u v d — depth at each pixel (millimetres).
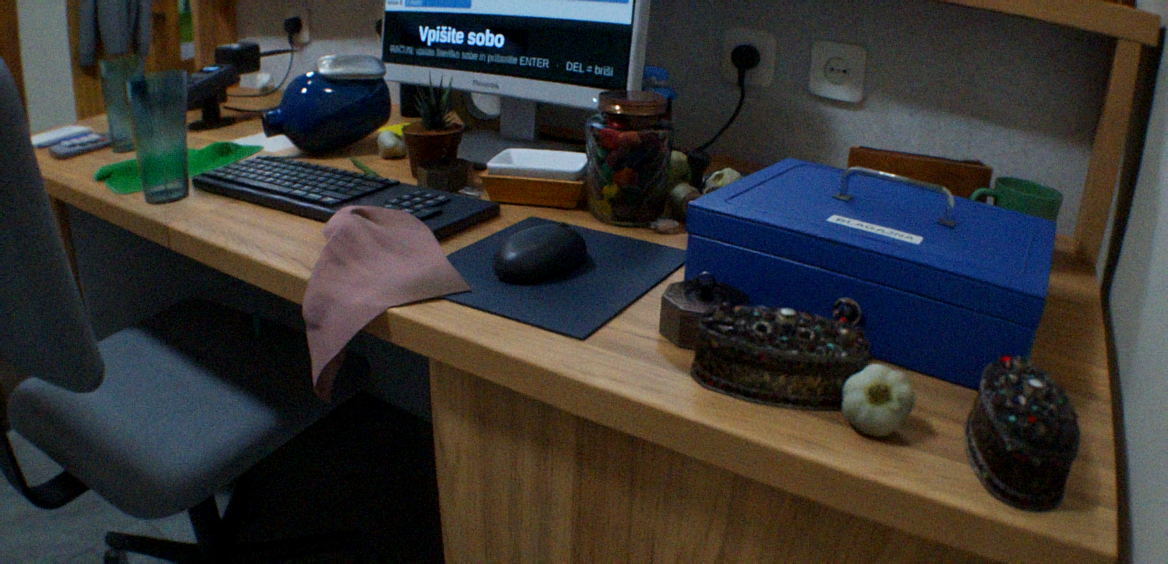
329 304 671
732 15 1116
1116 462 577
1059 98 900
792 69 1097
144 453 854
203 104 1333
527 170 893
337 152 1147
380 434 1768
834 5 1028
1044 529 403
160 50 4544
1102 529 399
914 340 570
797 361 514
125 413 926
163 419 927
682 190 870
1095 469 457
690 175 964
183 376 1034
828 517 503
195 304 1248
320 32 1602
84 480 831
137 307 1292
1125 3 1017
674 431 523
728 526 552
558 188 891
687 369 572
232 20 1743
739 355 527
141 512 810
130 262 1257
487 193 959
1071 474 453
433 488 1600
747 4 1097
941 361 562
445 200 861
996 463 437
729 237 635
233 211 875
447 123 1038
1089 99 877
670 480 566
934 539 442
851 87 1048
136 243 1260
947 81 979
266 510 1483
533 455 636
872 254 569
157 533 1375
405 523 1490
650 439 537
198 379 1029
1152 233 652
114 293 1241
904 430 503
